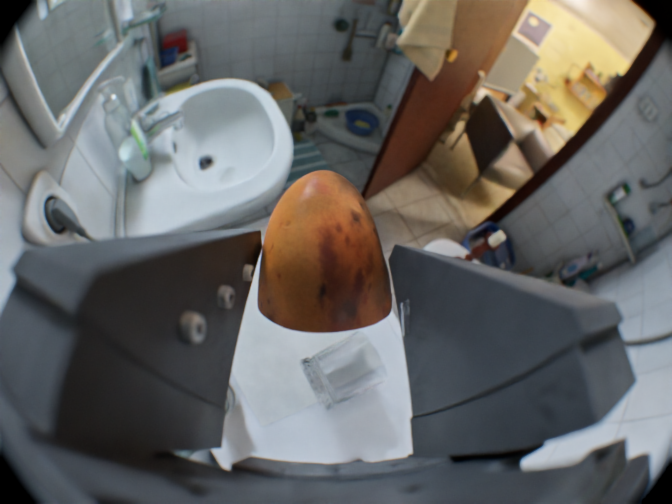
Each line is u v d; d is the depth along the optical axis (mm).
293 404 301
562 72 1825
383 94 1842
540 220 1060
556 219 955
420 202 1668
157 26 621
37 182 98
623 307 399
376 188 1515
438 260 69
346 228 96
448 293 61
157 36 650
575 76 1653
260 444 263
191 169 502
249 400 291
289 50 1234
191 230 362
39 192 102
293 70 1403
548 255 1065
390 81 1691
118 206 322
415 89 812
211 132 573
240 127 578
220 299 58
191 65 703
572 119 2113
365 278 99
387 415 314
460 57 776
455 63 802
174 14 623
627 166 453
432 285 71
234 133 577
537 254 1140
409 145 1298
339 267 92
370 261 101
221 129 581
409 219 1580
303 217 95
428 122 1199
